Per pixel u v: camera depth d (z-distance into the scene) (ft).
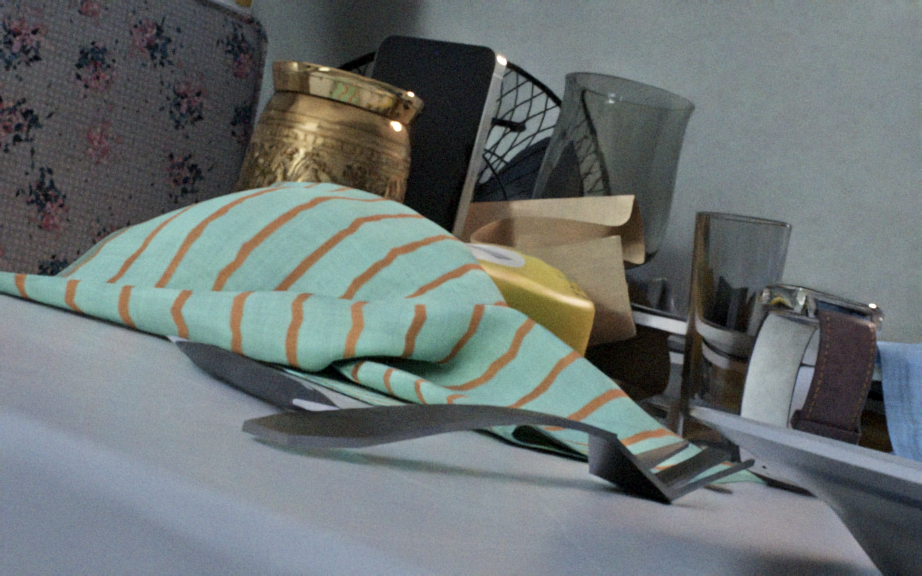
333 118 2.246
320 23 6.536
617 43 5.660
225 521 0.602
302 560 0.575
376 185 2.268
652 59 5.562
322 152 2.237
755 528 1.156
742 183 5.267
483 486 0.929
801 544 1.119
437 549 0.619
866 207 4.997
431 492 0.821
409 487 0.817
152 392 0.975
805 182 5.135
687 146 5.415
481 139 2.526
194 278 1.757
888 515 0.703
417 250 1.883
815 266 5.061
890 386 1.913
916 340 4.824
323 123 2.244
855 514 0.766
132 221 3.544
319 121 2.245
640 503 1.108
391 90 2.267
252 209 1.830
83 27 3.416
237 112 3.788
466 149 2.528
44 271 3.366
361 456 0.916
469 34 6.064
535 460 1.264
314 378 1.544
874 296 4.928
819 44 5.195
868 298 4.938
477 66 2.545
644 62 5.579
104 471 0.646
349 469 0.828
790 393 2.036
